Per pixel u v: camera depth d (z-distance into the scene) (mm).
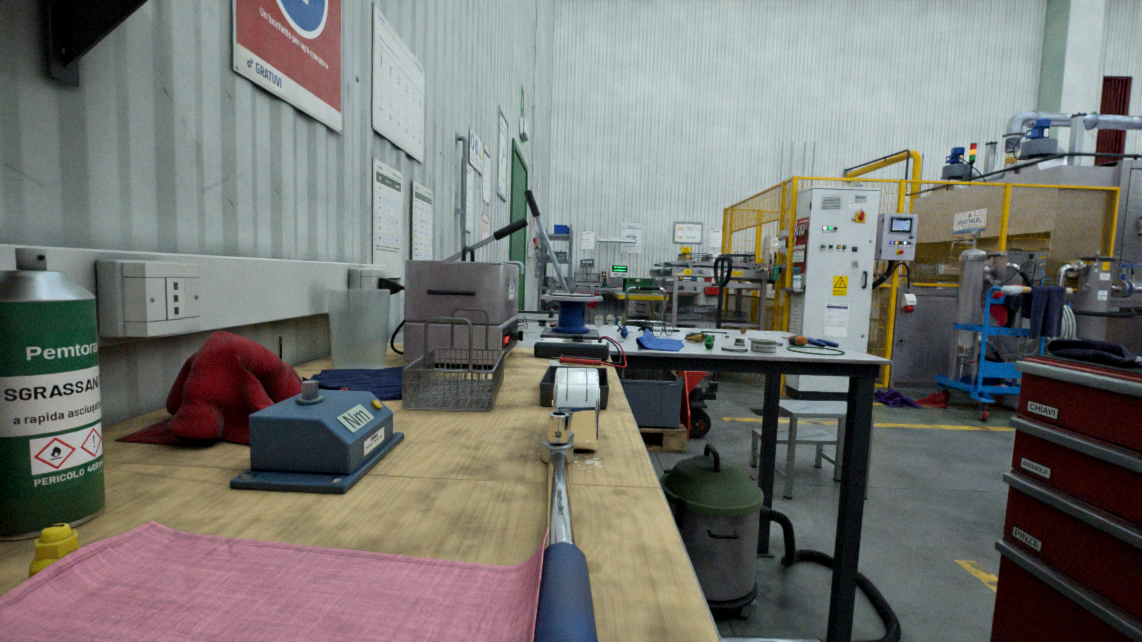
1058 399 1118
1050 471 1129
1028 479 1185
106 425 590
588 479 481
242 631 261
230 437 547
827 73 8148
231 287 725
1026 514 1186
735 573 1584
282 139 921
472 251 1143
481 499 431
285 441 448
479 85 2629
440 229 2019
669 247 8456
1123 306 4840
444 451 543
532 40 5116
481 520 394
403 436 575
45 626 258
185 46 686
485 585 309
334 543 353
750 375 5914
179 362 698
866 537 2188
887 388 5407
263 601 286
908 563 1989
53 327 342
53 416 345
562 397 543
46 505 346
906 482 2818
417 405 700
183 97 687
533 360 1138
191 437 515
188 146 700
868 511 2442
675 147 8316
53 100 522
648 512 417
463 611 284
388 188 1427
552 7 7836
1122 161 4717
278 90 894
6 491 335
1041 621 1135
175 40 669
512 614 279
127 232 614
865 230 4518
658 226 8439
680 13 8135
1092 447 1013
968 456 3285
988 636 1576
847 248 4536
